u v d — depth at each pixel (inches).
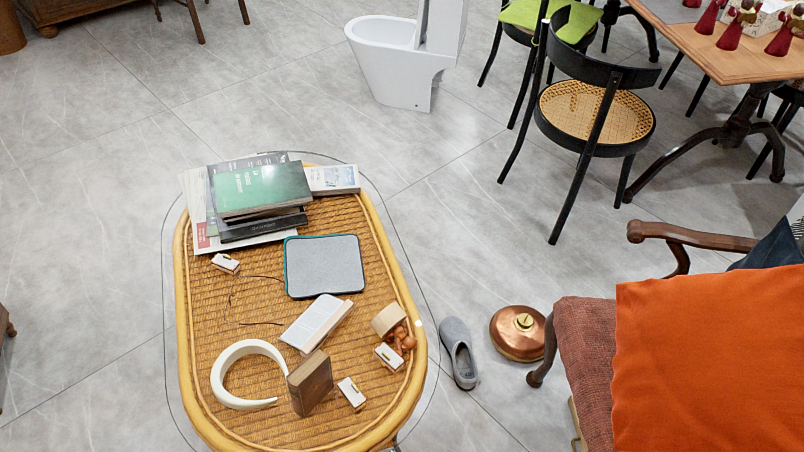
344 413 46.45
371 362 49.78
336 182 64.29
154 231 86.03
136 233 85.61
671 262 85.35
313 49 126.71
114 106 108.58
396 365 47.92
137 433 64.08
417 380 48.46
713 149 105.76
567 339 55.16
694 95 118.84
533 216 91.32
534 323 72.53
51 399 66.56
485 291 80.19
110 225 86.58
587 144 75.24
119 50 123.37
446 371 71.02
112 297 77.15
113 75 116.25
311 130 105.44
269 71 119.50
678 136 108.28
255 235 57.99
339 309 51.50
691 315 44.73
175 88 113.69
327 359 43.48
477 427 66.01
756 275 44.72
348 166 66.35
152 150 99.64
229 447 43.85
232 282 55.58
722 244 52.59
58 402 66.33
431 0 93.44
